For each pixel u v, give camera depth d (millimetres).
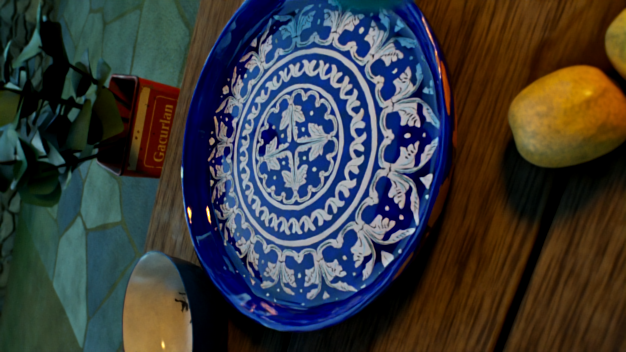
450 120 210
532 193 210
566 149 171
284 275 319
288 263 317
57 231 3533
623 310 180
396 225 251
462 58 243
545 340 200
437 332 239
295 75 331
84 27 3528
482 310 222
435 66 216
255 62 373
